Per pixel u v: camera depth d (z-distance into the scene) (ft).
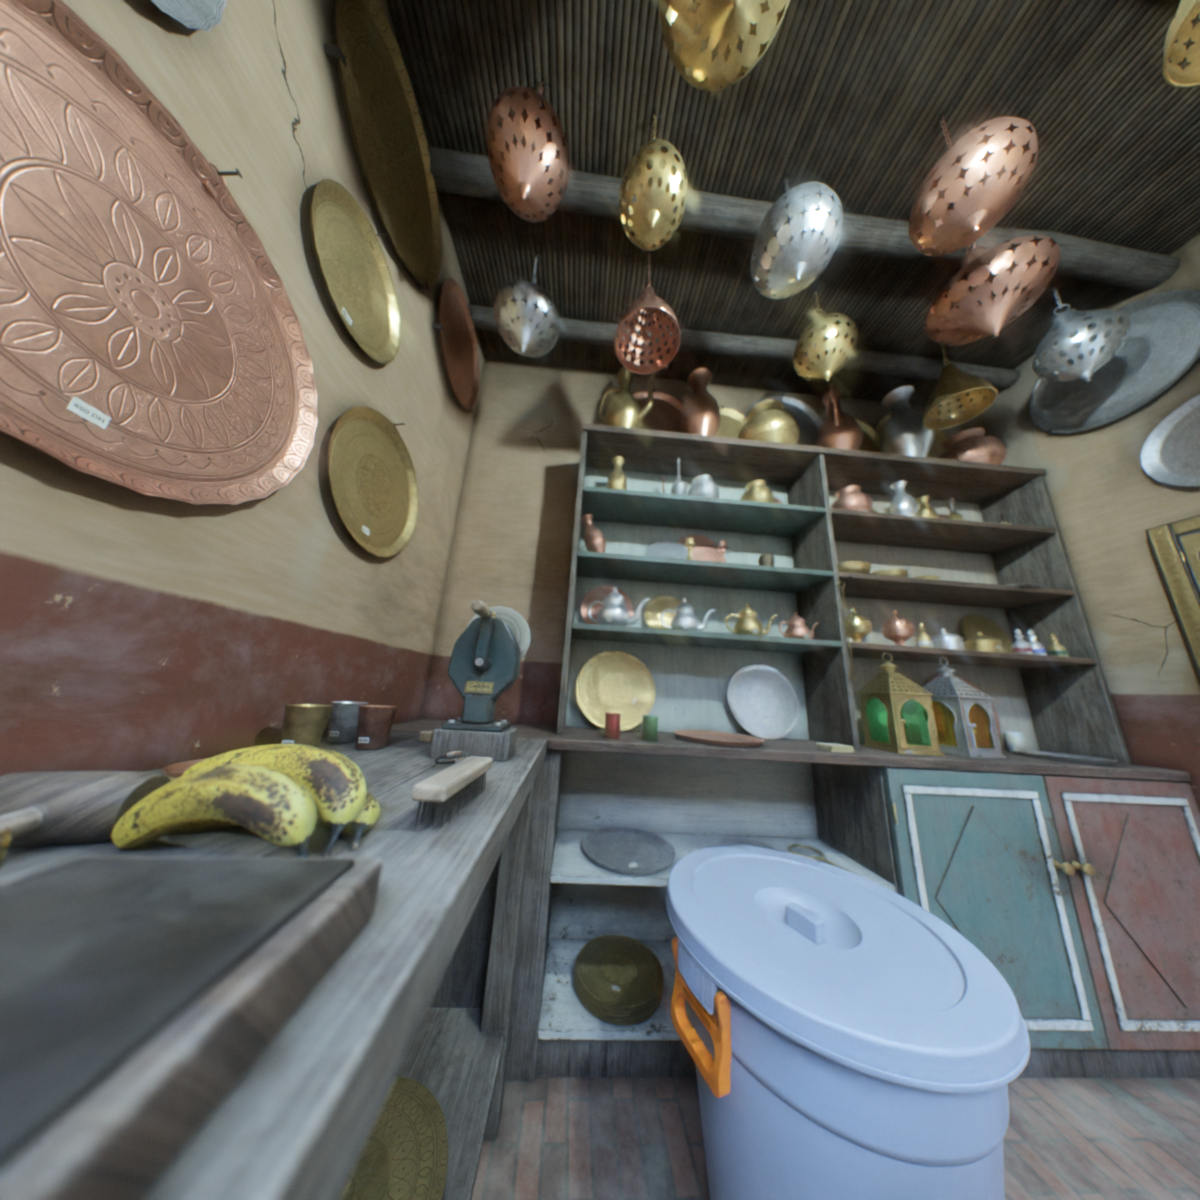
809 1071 1.407
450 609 4.468
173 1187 0.303
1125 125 2.989
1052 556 4.523
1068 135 3.058
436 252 3.577
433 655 4.312
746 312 4.608
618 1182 2.083
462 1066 2.150
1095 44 2.639
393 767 1.781
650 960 3.277
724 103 2.999
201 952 0.411
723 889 2.320
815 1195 1.367
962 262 3.608
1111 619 4.024
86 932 0.431
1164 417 3.753
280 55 1.848
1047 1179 2.212
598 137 3.224
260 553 1.940
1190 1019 2.920
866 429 5.607
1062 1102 2.660
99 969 0.380
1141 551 3.842
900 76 2.821
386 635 3.258
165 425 1.451
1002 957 2.927
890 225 3.559
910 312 4.494
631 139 3.224
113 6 1.233
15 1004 0.337
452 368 4.229
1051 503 4.606
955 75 2.802
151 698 1.490
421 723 3.664
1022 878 3.091
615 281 4.347
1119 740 3.858
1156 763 3.643
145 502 1.422
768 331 4.828
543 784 3.091
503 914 2.541
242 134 1.689
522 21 2.683
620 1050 2.689
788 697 4.386
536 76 2.921
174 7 1.359
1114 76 2.765
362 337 2.604
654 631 3.799
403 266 3.101
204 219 1.537
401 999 0.523
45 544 1.168
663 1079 2.655
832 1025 1.361
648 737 3.329
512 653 2.247
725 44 2.040
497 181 2.674
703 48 2.287
